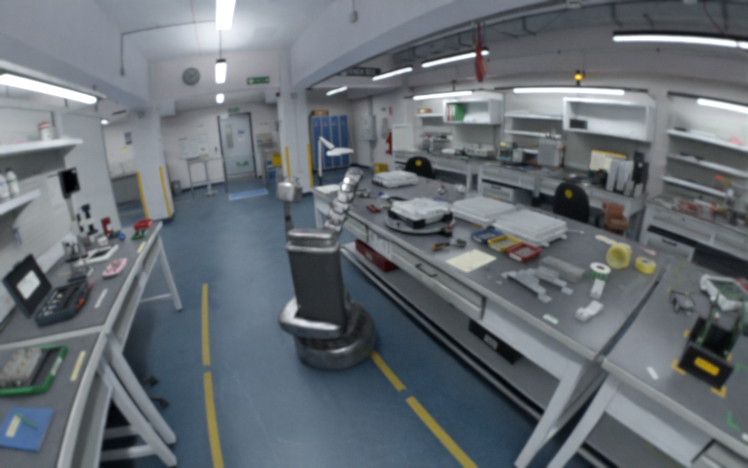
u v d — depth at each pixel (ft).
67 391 1.712
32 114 3.632
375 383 5.499
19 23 2.128
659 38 4.911
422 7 6.034
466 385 5.274
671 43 6.095
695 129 6.561
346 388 5.391
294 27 12.774
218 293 8.747
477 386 5.215
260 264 10.681
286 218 5.423
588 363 2.665
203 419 4.438
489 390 5.079
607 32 8.256
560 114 11.921
